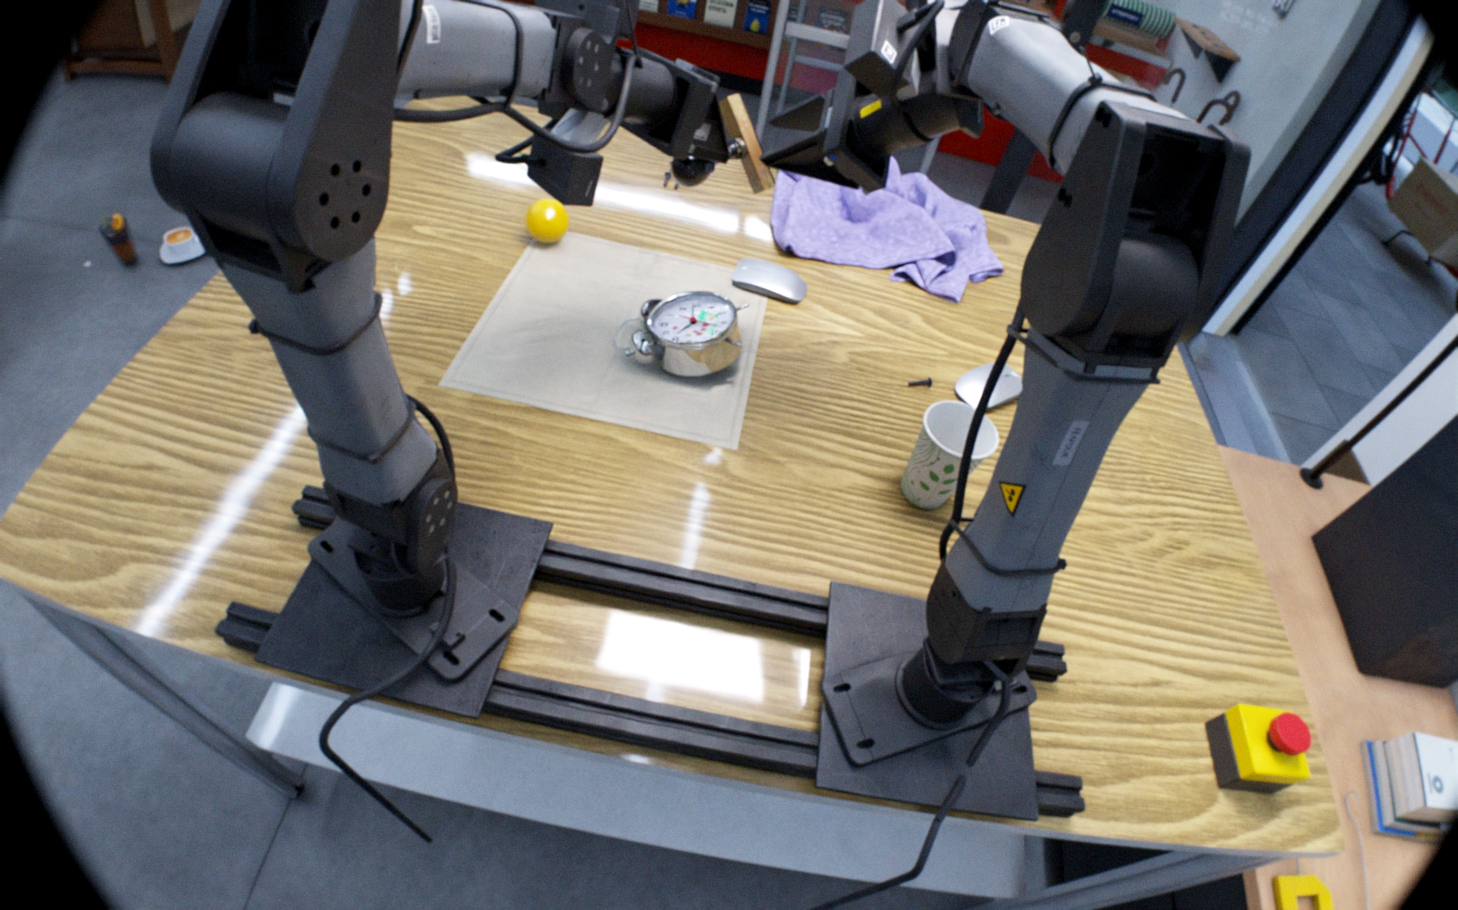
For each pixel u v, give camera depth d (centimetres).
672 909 119.8
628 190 108.7
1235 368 269.4
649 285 93.8
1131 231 35.7
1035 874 133.5
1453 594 91.4
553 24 42.6
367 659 52.1
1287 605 113.8
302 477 65.3
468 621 54.7
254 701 128.3
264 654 50.5
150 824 109.0
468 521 61.7
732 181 116.2
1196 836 57.2
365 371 37.2
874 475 78.7
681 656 60.8
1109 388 37.7
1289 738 56.4
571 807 108.1
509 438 73.0
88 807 106.8
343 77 25.9
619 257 96.7
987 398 44.4
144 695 77.8
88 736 115.2
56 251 197.6
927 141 60.0
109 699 121.0
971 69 47.1
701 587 62.8
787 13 119.1
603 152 115.3
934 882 109.6
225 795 116.1
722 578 63.2
